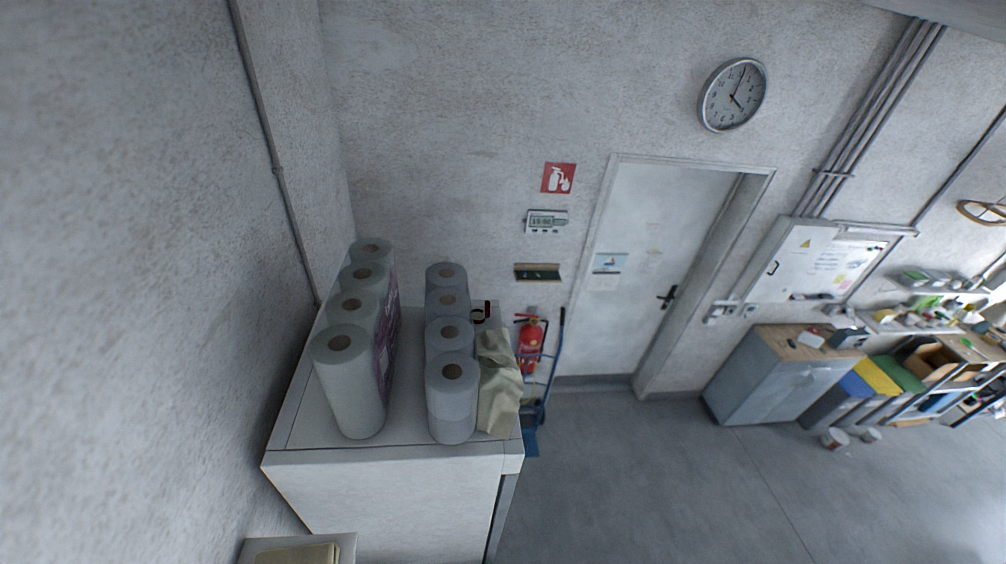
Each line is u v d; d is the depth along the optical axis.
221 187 0.680
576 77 1.396
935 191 1.938
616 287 2.406
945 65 1.476
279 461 0.739
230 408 0.711
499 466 0.832
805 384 2.560
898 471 2.738
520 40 1.295
